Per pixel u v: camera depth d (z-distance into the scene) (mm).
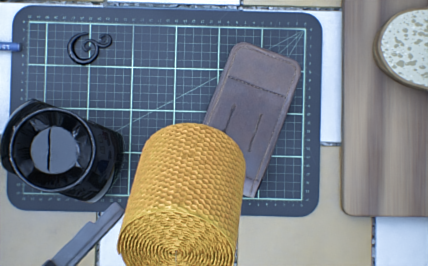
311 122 1010
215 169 635
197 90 1011
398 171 992
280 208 1006
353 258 1006
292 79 971
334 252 1006
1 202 1009
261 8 1021
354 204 991
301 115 1010
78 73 1012
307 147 1008
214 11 1015
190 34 1014
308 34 1014
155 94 1011
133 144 1009
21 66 1012
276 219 1008
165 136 663
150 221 600
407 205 991
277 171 1007
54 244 1007
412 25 967
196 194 607
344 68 998
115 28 1014
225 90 970
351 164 993
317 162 1008
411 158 993
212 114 969
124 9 1015
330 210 1008
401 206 991
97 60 1012
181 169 626
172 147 648
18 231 1007
